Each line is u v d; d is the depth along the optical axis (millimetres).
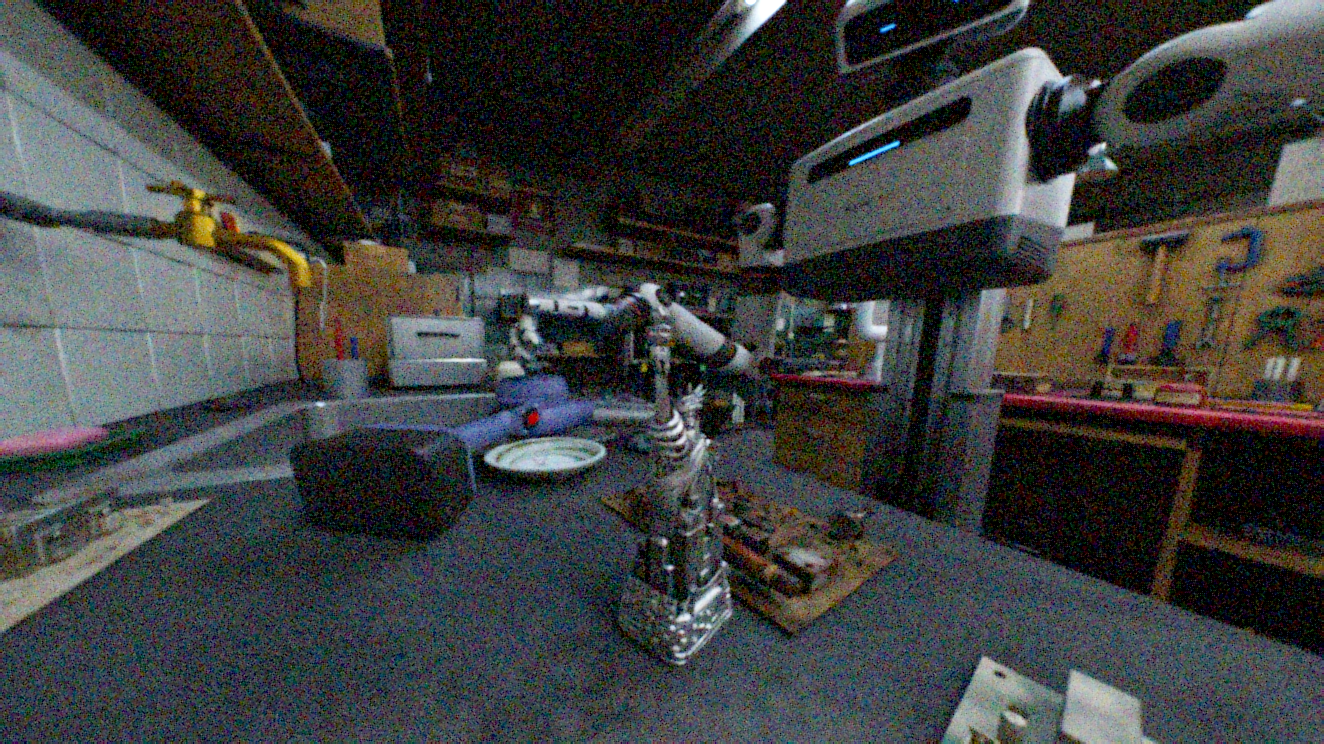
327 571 172
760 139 2792
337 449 189
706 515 139
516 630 138
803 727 104
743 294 708
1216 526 921
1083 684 103
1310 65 253
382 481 191
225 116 671
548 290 3110
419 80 1442
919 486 638
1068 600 161
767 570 153
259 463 460
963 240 398
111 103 491
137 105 535
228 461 394
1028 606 157
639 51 1947
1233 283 1084
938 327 600
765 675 121
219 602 150
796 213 569
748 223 669
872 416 684
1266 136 2639
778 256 694
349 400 679
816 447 1662
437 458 190
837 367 1936
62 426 403
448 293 1273
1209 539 854
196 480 276
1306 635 860
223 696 110
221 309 717
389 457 186
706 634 132
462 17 1801
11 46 374
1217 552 1119
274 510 233
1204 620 150
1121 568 1292
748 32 1550
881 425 671
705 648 131
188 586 160
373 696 111
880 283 484
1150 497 1231
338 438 201
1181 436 856
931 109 413
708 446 147
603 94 2329
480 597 156
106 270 468
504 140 2793
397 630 137
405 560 182
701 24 1595
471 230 2525
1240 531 862
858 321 1534
